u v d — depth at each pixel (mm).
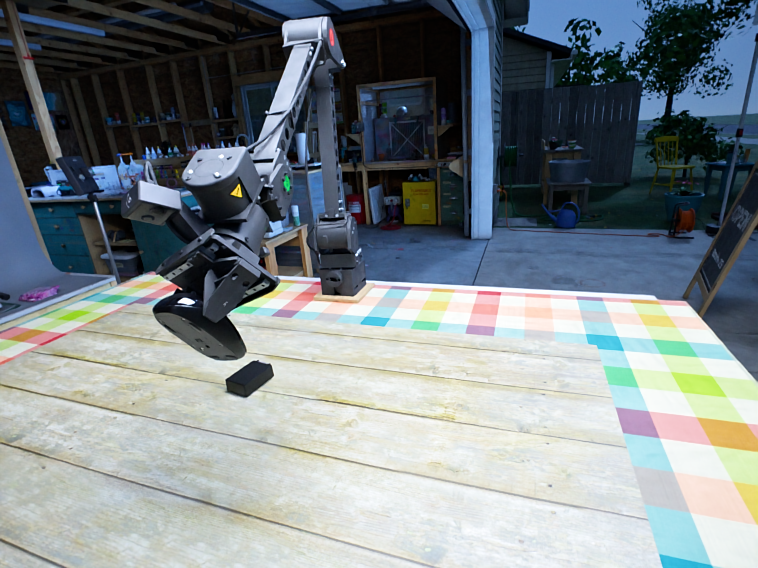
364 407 580
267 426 553
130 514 430
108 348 803
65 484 474
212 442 529
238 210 444
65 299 1799
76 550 393
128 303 1042
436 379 634
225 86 6641
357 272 971
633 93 7012
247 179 445
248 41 6114
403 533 391
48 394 659
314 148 5707
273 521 412
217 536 399
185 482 467
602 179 7627
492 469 458
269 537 395
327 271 958
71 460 512
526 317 820
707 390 564
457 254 4071
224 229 446
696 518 386
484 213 4454
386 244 4610
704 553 354
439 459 478
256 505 432
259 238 480
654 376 604
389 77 5798
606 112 7236
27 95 7003
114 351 789
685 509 396
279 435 535
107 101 7495
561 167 5400
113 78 7277
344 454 496
